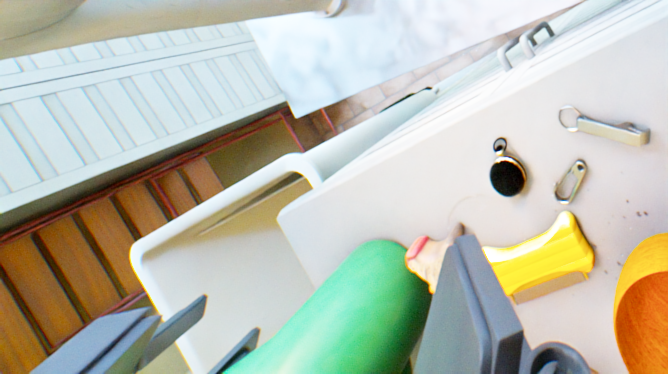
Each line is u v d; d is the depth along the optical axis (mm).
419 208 298
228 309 567
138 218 1001
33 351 831
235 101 1124
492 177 257
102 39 318
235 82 1146
